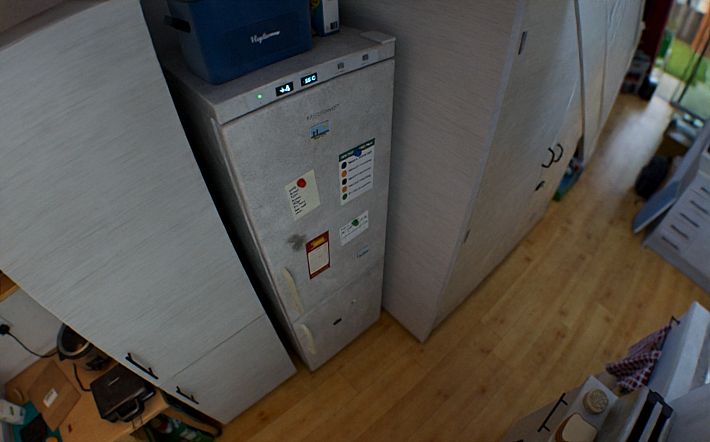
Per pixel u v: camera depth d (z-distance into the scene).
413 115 1.114
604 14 1.108
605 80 1.710
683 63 6.316
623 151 3.420
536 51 0.866
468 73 0.856
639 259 2.412
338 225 1.225
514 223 1.985
